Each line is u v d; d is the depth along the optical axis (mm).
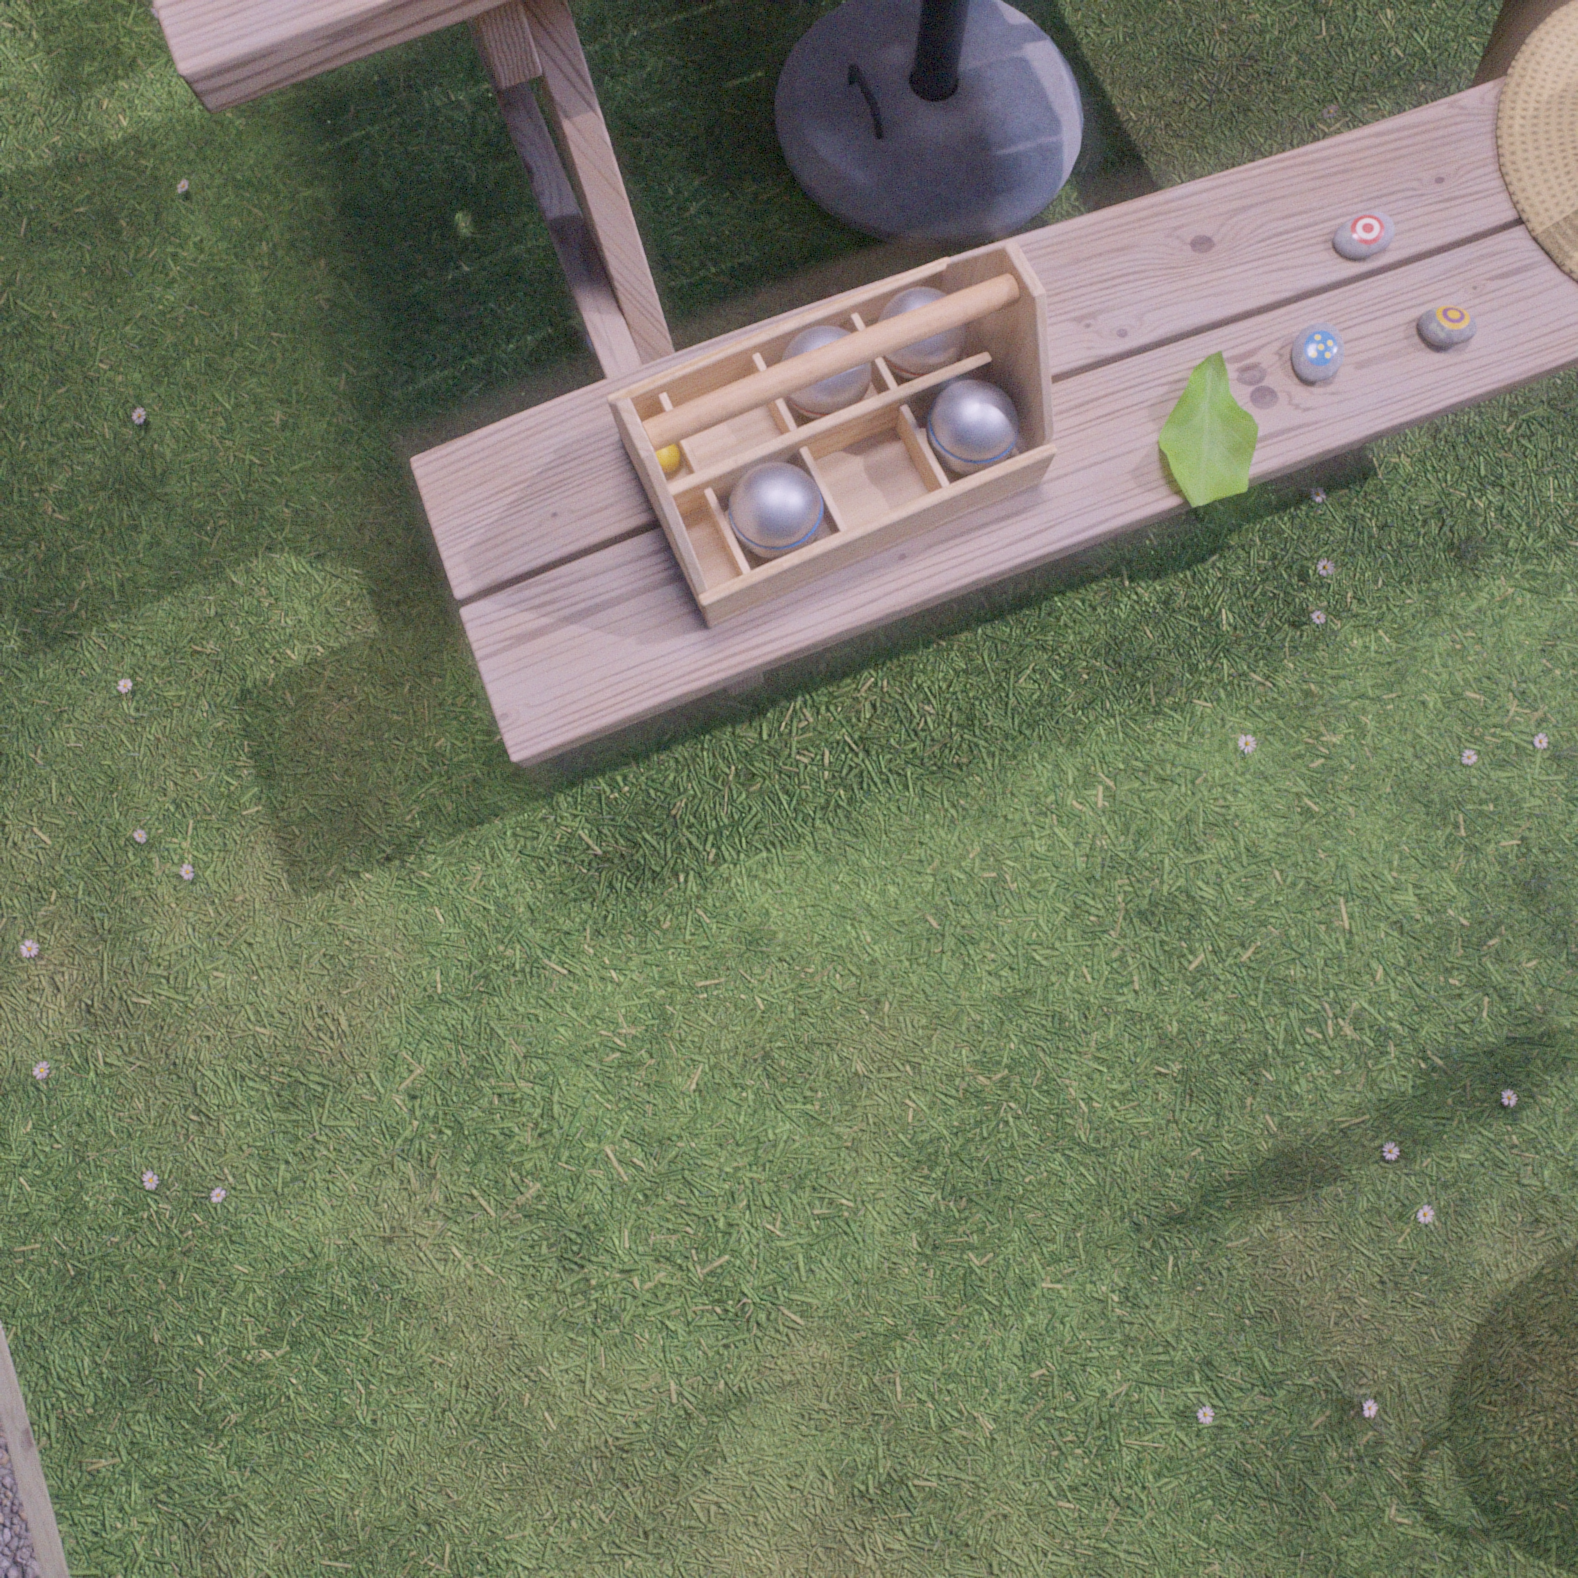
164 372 1298
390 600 1258
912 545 813
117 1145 1176
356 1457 1133
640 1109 1185
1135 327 838
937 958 1207
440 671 1247
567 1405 1143
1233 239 850
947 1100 1187
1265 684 1248
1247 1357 1150
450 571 811
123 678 1247
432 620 1255
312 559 1265
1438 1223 1168
